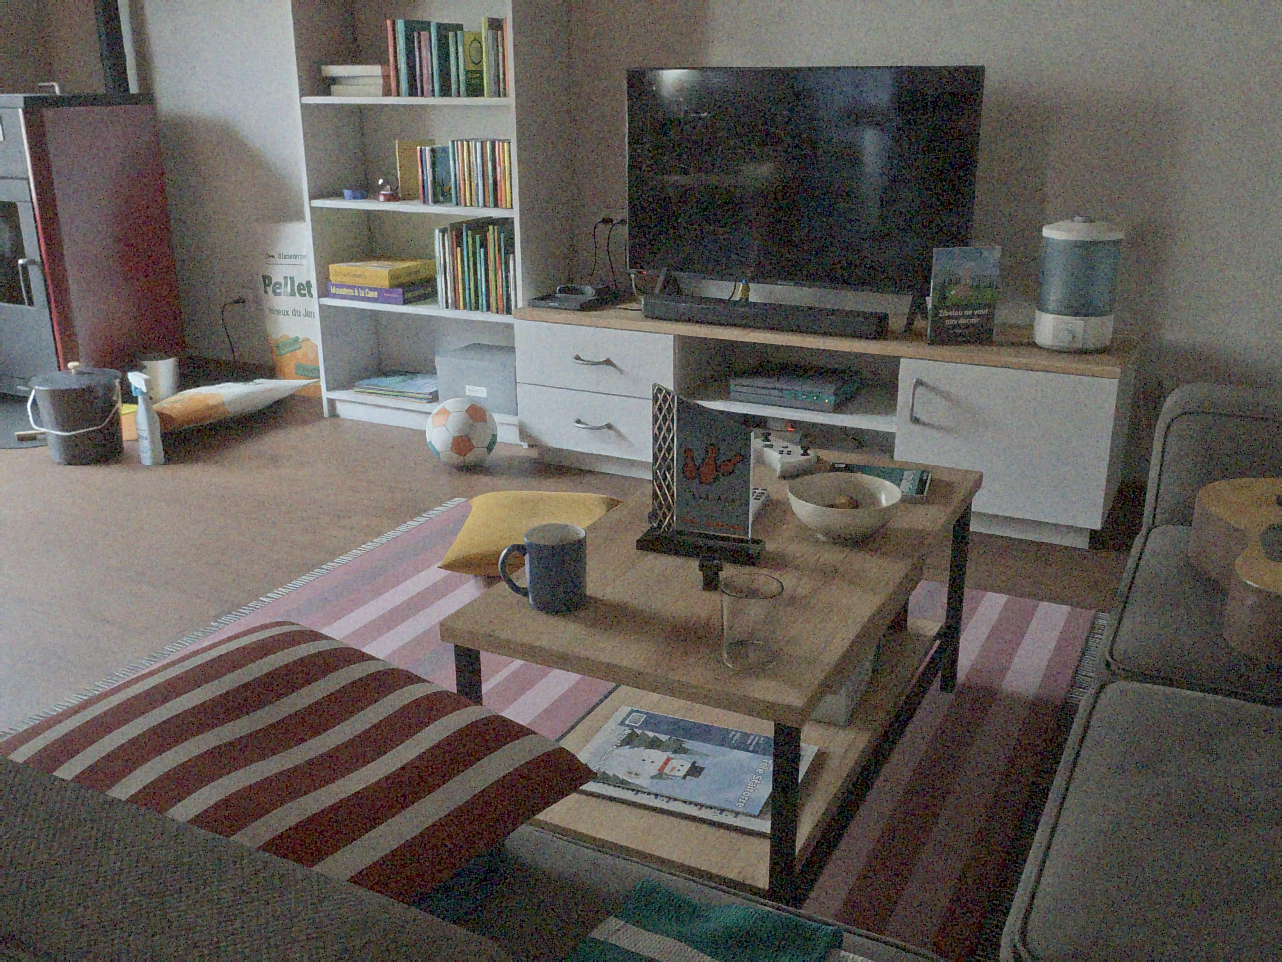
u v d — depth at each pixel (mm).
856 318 2960
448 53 3522
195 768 852
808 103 3083
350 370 4090
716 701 1378
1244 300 2956
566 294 3469
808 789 1675
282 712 936
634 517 1894
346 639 2436
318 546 2930
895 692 1935
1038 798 1899
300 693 960
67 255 3898
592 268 3762
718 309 3121
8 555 2885
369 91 3681
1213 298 2986
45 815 384
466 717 955
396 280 3778
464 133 3797
